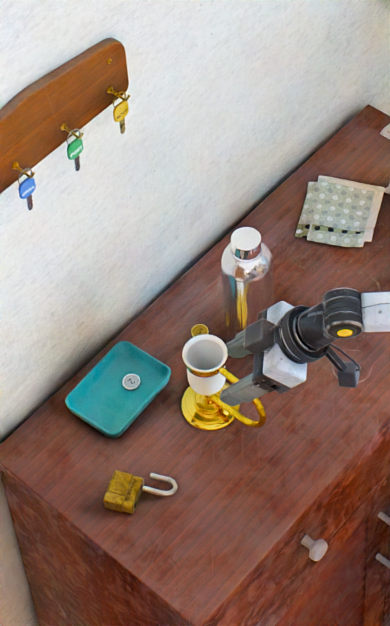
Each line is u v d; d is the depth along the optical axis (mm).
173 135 2066
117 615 2077
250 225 2300
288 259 2250
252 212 2318
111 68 1851
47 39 1754
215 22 2020
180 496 1982
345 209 2294
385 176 2356
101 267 2075
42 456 2034
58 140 1832
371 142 2408
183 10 1947
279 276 2228
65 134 1838
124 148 1985
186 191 2163
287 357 1890
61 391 2106
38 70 1767
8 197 1834
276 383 1906
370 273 2224
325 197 2313
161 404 2083
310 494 1975
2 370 1997
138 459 2024
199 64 2036
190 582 1897
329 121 2418
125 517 1964
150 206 2104
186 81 2030
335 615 2303
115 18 1839
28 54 1739
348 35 2335
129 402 2084
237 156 2234
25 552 2215
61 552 2093
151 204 2103
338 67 2358
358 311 1839
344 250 2257
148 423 2062
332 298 1847
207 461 2017
